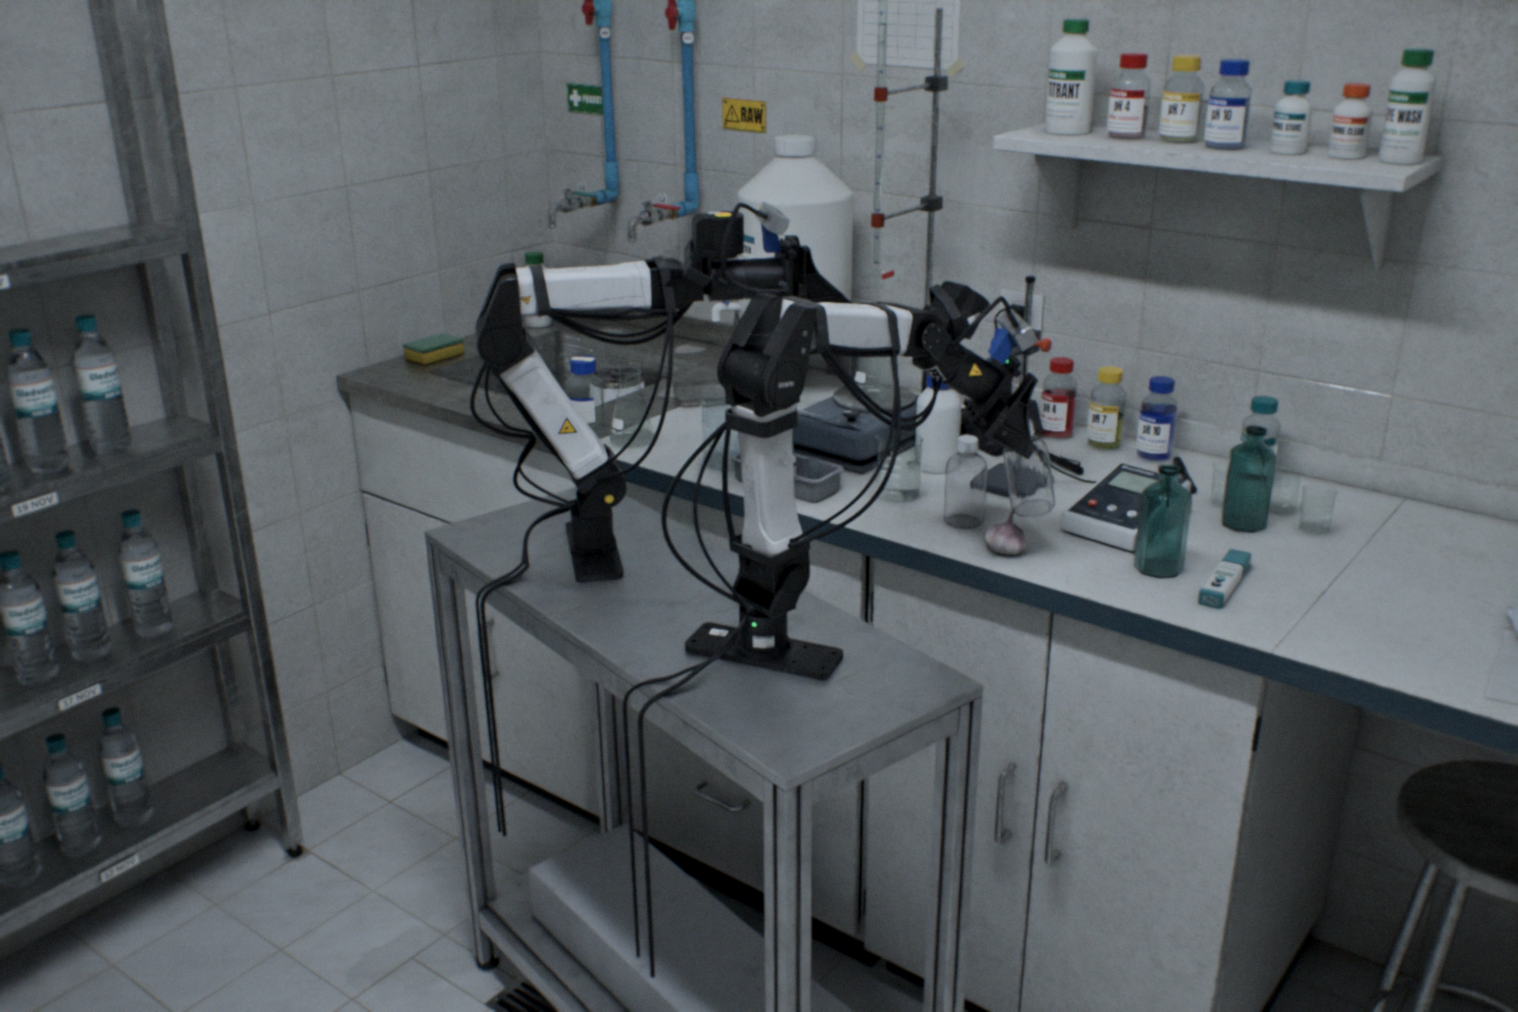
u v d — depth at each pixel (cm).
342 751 305.1
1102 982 210.7
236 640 276.5
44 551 240.9
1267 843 202.0
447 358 289.1
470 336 304.4
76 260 215.9
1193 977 200.0
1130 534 199.2
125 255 221.9
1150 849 197.5
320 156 265.7
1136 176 229.5
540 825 288.1
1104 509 204.9
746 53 269.4
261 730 286.4
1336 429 222.6
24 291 227.8
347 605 296.6
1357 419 220.1
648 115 289.4
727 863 256.6
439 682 296.6
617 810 257.0
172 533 259.6
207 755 277.4
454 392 269.6
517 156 304.6
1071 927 211.0
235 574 272.6
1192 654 180.6
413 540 285.6
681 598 195.5
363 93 269.9
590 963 225.7
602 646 183.1
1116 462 232.9
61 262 214.1
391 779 303.8
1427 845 184.2
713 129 280.2
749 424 165.7
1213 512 213.6
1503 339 203.5
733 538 176.0
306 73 259.1
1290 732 196.9
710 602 194.3
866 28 251.3
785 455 169.4
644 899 228.1
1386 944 246.2
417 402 266.1
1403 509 214.0
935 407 224.5
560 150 308.2
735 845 253.5
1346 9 202.3
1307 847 225.9
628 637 185.3
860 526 210.1
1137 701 190.9
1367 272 212.1
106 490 247.3
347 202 272.9
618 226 304.7
